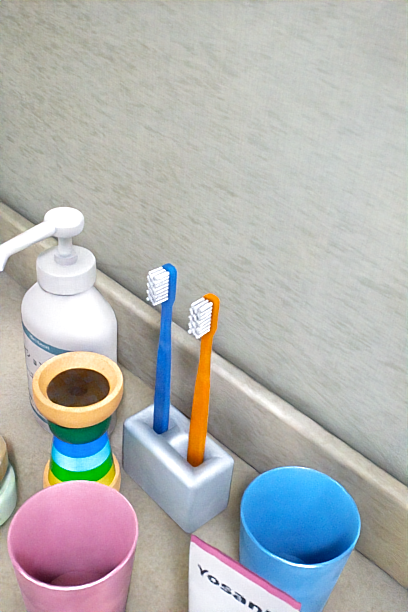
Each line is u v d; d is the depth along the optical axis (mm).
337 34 375
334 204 420
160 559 486
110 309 516
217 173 480
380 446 472
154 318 578
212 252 516
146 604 459
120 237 591
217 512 513
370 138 385
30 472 535
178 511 496
